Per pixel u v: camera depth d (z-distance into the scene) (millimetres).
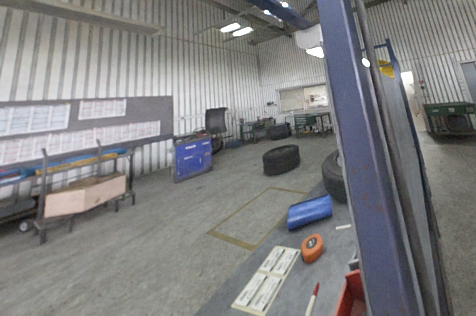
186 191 2114
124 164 2717
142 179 2707
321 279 435
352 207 110
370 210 104
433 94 3528
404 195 106
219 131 3581
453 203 1360
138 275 1058
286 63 5281
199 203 1803
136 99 2953
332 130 4369
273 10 316
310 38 408
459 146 2525
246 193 1895
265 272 469
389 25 4042
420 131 3599
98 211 1883
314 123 4658
